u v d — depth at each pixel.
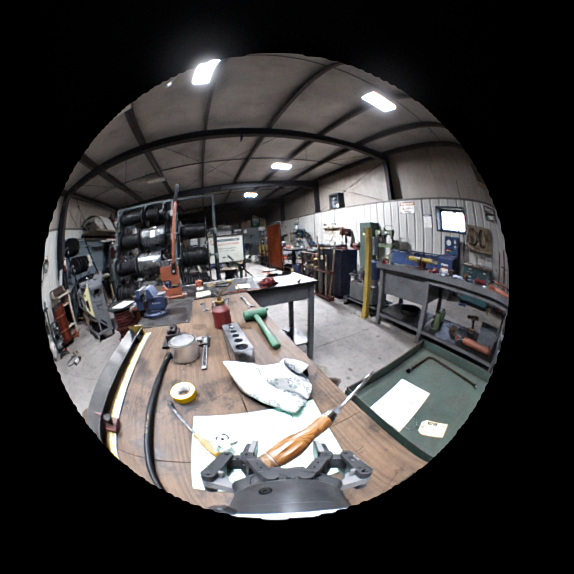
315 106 2.490
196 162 4.657
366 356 1.897
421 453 0.183
